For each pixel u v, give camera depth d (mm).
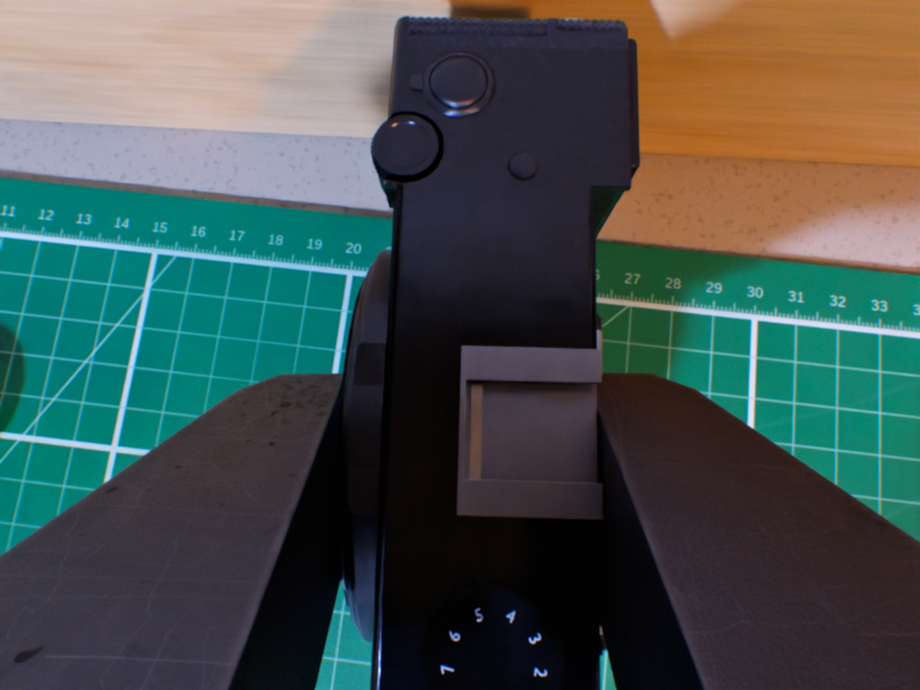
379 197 164
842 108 139
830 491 69
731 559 59
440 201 89
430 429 83
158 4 121
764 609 54
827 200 162
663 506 66
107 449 151
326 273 158
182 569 59
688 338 154
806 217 161
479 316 86
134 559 61
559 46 93
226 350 155
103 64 141
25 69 145
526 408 85
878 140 150
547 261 87
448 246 87
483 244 87
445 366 84
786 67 127
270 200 165
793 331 153
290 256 159
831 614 53
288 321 156
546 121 90
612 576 76
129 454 151
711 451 76
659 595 58
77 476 150
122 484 71
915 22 112
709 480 70
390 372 85
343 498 83
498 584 78
